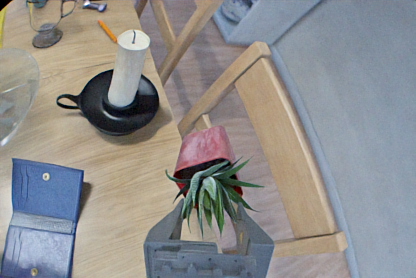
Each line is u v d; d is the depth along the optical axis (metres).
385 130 1.164
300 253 0.475
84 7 0.349
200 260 0.196
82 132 0.370
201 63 1.324
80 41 0.360
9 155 0.312
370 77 1.086
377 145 1.249
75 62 0.359
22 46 0.302
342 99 1.311
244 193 1.387
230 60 1.420
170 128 0.440
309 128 1.612
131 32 0.236
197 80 1.305
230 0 1.281
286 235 1.499
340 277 1.706
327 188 1.687
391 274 1.453
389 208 1.331
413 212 1.195
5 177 0.309
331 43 1.166
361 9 0.869
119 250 0.391
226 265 0.199
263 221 1.431
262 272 0.229
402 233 1.301
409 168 1.128
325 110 1.452
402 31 0.764
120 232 0.393
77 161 0.366
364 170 1.392
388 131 1.151
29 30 0.303
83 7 0.347
